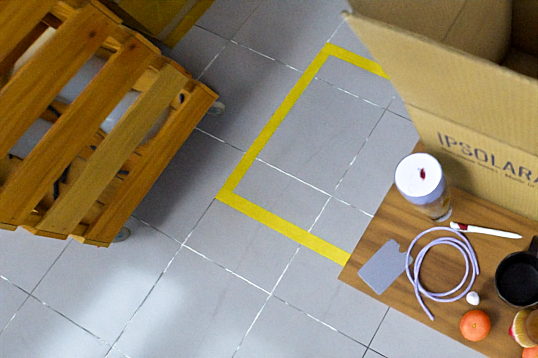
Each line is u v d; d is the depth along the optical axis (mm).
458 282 705
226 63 1646
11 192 974
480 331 649
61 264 1386
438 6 465
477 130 461
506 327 685
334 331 1351
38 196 1034
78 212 1147
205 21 1706
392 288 699
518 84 298
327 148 1545
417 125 528
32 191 1017
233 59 1653
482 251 722
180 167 1506
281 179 1503
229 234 1436
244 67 1642
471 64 299
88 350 1305
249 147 1538
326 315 1365
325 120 1579
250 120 1571
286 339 1338
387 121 1584
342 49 1677
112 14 1027
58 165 1051
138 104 1189
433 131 523
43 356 1294
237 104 1591
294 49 1673
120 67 1100
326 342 1340
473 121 433
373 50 353
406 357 1334
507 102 341
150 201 1463
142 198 1326
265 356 1320
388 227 730
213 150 1530
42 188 1036
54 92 978
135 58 1127
